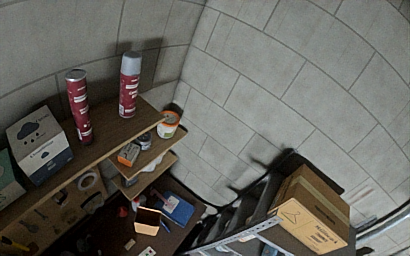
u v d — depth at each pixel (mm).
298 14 536
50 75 318
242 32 689
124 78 462
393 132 489
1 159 193
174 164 1418
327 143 702
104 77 515
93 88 498
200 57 852
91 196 733
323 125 681
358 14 403
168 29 635
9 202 182
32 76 264
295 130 766
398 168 511
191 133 1136
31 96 287
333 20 473
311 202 581
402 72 381
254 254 791
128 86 483
